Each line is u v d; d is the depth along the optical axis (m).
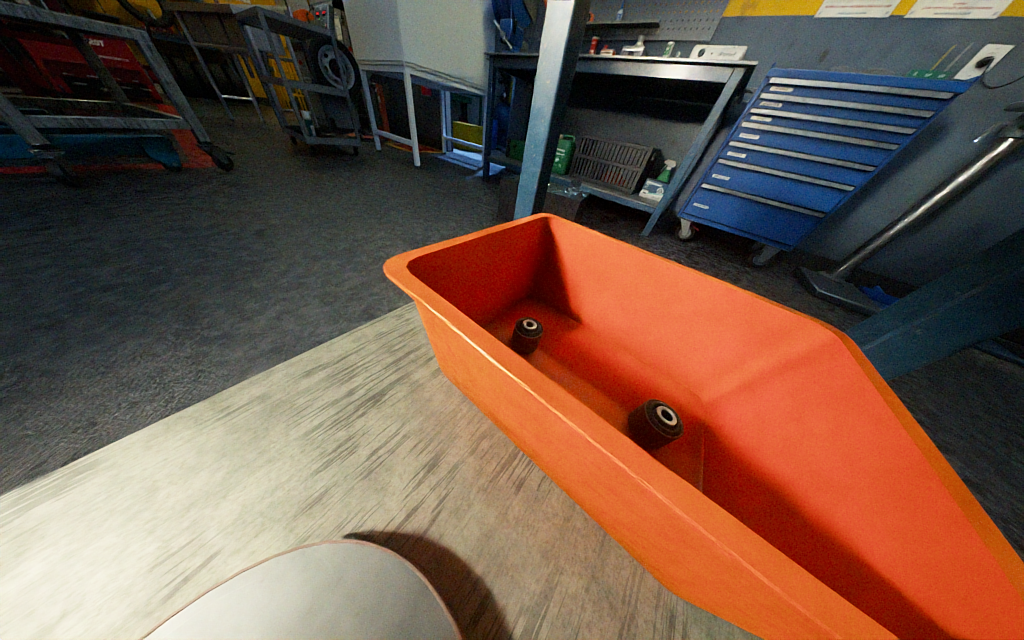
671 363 0.336
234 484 0.184
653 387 0.329
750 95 1.405
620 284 0.338
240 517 0.171
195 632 0.121
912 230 1.256
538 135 0.396
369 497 0.193
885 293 1.415
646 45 1.586
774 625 0.105
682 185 1.815
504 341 0.353
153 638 0.117
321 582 0.142
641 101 1.739
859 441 0.151
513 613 0.157
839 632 0.068
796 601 0.072
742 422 0.244
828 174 1.090
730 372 0.292
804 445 0.179
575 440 0.139
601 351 0.370
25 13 0.718
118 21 3.267
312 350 0.292
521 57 1.551
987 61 0.926
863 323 0.283
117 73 2.568
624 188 1.643
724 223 1.415
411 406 0.258
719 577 0.115
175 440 0.199
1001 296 0.196
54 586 0.132
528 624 0.155
